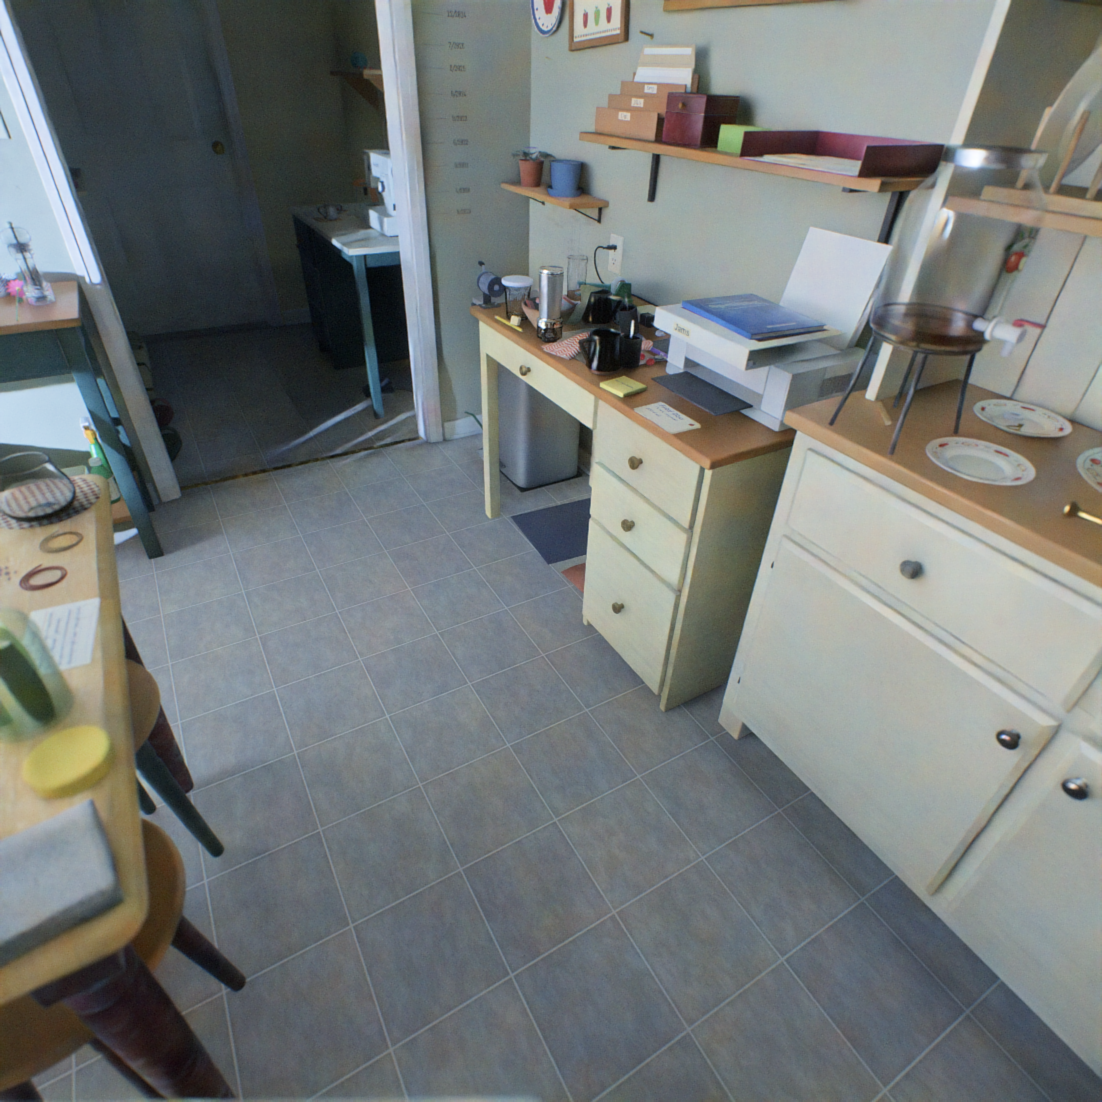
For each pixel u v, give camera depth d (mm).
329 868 1355
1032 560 920
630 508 1550
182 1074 801
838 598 1213
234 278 3929
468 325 2703
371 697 1724
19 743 681
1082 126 902
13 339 1679
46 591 873
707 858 1399
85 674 759
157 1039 738
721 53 1621
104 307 2046
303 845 1393
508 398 2445
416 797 1493
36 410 2108
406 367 3603
